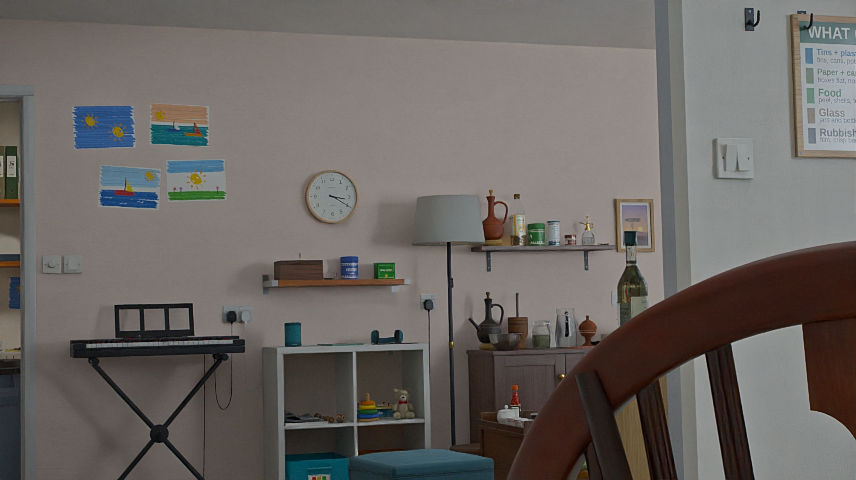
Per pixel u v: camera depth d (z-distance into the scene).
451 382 6.758
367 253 6.892
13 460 6.667
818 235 2.829
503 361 6.655
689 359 0.562
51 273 6.391
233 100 6.721
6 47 6.391
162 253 6.562
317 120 6.852
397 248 6.945
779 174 2.808
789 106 2.826
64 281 6.407
